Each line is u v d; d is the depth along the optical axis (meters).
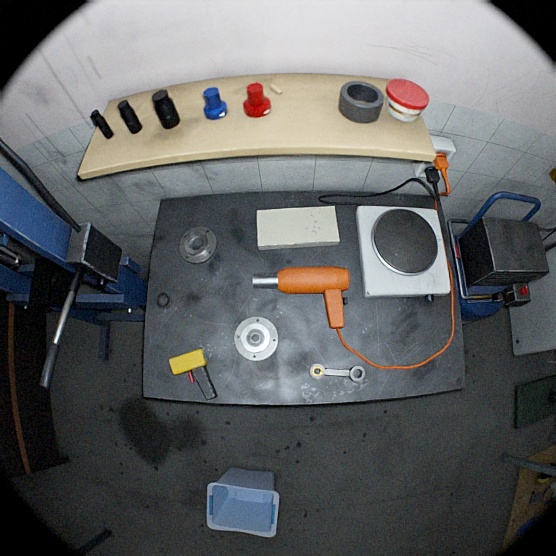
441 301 0.816
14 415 1.077
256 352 0.768
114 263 0.738
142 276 1.695
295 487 1.454
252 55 0.446
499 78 0.415
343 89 0.423
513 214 0.971
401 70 0.463
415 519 1.354
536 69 0.348
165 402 1.590
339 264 0.848
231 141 0.441
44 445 1.257
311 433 1.543
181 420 1.563
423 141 0.441
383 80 0.486
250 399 0.754
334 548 1.321
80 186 0.782
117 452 1.491
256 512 1.288
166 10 0.318
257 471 1.464
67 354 1.656
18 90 0.358
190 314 0.816
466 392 1.572
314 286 0.772
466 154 0.688
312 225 0.848
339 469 1.480
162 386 0.762
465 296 0.937
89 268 0.631
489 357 1.623
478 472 1.415
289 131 0.444
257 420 1.566
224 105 0.445
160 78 0.470
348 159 0.763
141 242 1.235
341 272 0.776
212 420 1.565
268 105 0.444
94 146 0.455
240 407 1.587
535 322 1.375
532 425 1.468
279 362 0.780
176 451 1.510
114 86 0.460
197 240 0.874
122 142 0.452
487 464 1.425
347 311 0.813
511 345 1.636
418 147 0.437
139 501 1.400
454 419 1.531
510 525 1.080
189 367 0.738
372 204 0.899
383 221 0.802
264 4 0.336
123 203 0.918
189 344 0.793
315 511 1.406
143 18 0.322
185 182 0.843
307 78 0.484
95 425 1.533
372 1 0.318
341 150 0.443
